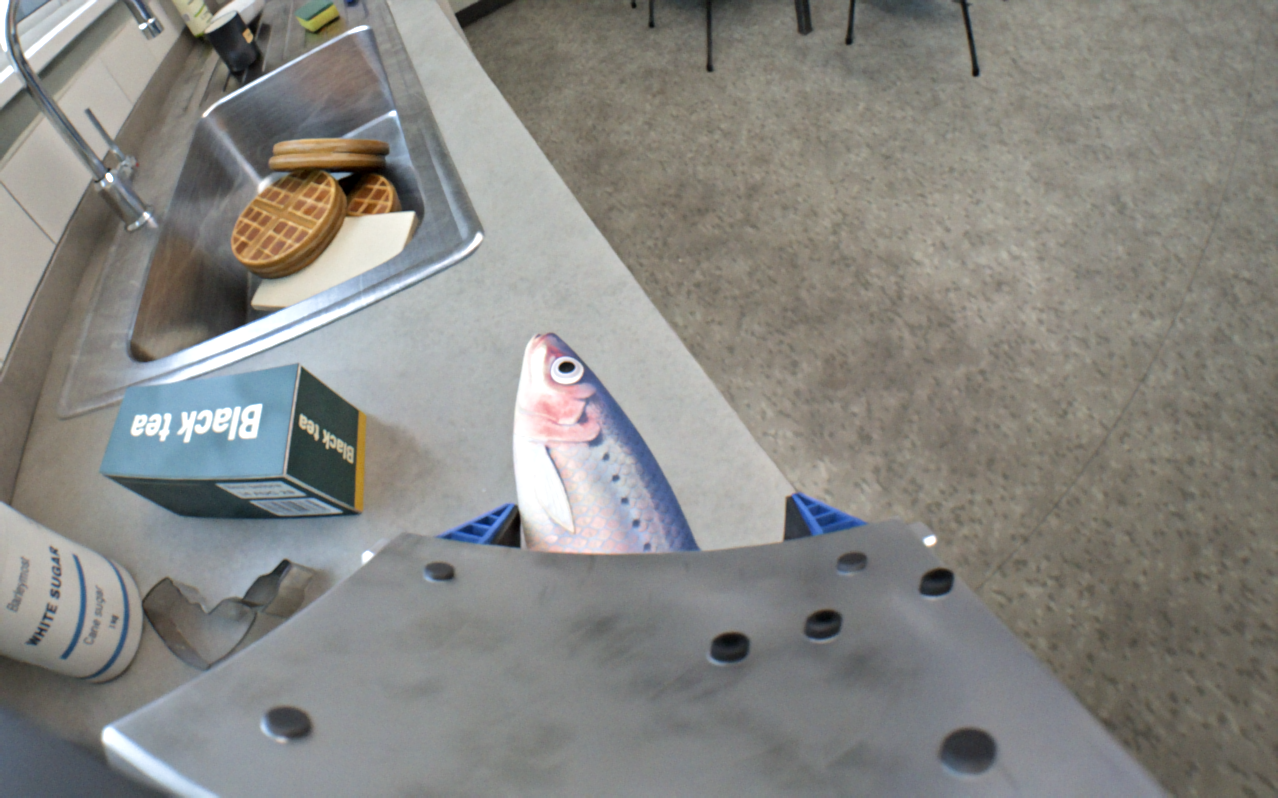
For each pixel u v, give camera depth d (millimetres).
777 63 1701
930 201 1011
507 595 62
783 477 171
